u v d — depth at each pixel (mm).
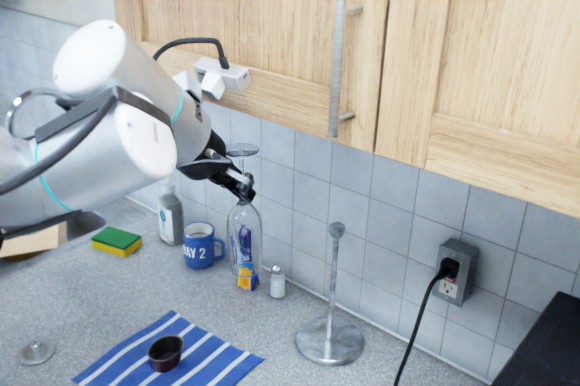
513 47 581
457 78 630
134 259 1495
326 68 742
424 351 1206
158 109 646
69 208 632
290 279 1417
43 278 1413
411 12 632
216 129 1414
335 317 1281
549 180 593
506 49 586
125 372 1136
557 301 875
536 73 574
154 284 1399
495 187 635
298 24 748
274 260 1434
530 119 593
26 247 1631
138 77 642
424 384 1123
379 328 1269
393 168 1108
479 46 603
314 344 1200
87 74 612
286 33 766
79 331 1242
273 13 770
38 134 623
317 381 1125
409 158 695
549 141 585
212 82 789
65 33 1726
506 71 593
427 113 659
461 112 640
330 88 740
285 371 1147
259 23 792
